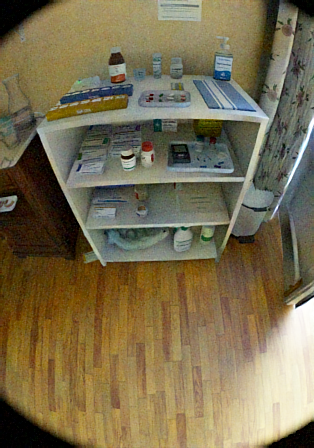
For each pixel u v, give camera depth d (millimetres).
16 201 835
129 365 797
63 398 655
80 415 611
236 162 703
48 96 708
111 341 863
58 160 584
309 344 803
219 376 761
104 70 664
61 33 501
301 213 976
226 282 1046
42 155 765
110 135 794
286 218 1146
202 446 532
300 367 736
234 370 774
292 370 734
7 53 492
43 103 729
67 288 1013
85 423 587
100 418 616
